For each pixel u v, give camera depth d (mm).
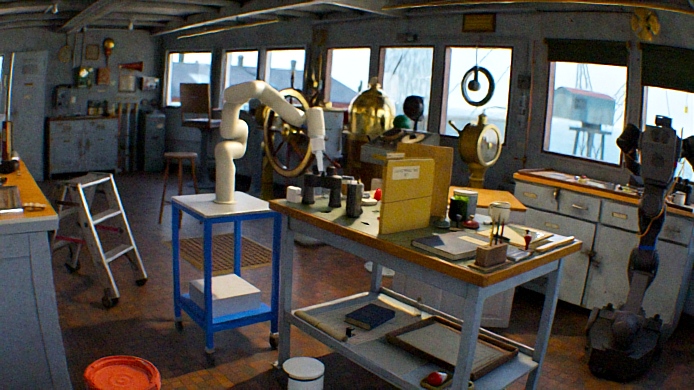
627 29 3416
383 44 5574
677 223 2794
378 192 2568
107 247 4165
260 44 7161
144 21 7042
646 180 2531
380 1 4956
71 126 6962
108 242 4302
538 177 3593
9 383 1265
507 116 4505
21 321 1297
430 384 1914
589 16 3707
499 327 3207
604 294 3234
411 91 5403
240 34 7435
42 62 6350
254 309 2739
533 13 4181
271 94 2425
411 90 5402
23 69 6156
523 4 4243
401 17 5185
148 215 5350
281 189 7116
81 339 2544
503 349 2254
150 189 6691
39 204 1364
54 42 6808
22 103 6268
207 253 2410
